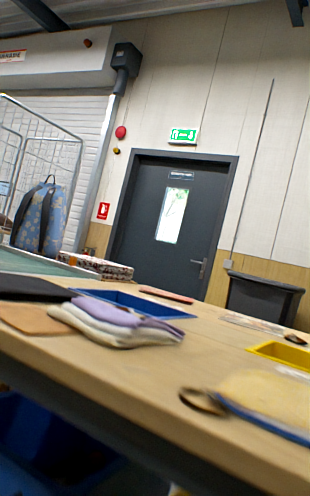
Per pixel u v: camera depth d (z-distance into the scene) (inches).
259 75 143.95
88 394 18.71
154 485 42.51
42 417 46.94
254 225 137.59
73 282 51.05
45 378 21.76
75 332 24.97
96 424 19.65
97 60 161.94
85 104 183.32
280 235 132.57
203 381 21.79
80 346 22.79
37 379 22.06
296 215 130.75
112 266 72.29
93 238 173.92
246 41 148.42
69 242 177.15
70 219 178.77
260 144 140.32
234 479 15.92
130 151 169.16
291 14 133.16
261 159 139.41
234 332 41.94
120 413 17.71
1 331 22.36
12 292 30.43
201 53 157.88
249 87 145.35
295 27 139.37
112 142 175.56
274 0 144.79
